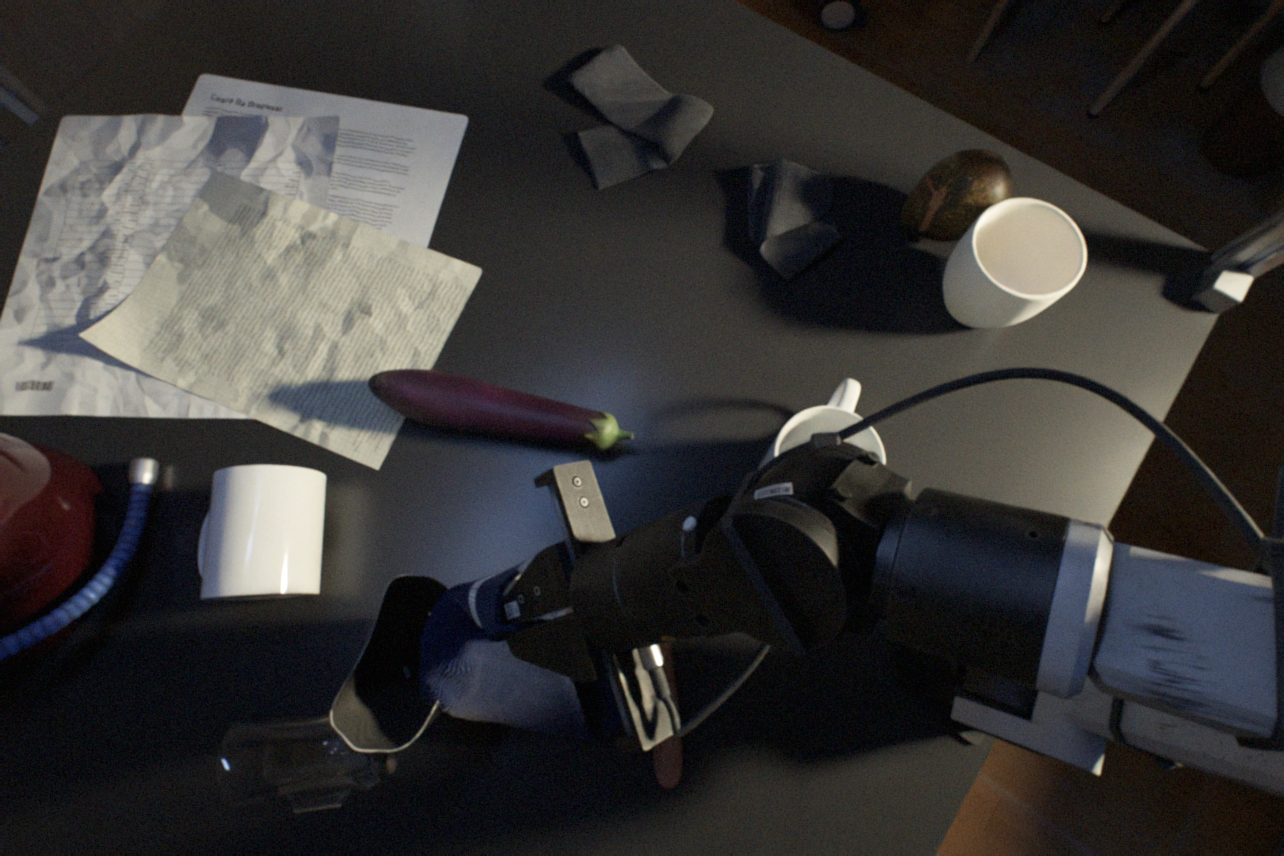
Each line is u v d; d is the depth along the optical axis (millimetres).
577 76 689
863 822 515
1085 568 202
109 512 577
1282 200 1467
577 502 365
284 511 517
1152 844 1178
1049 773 1210
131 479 575
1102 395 245
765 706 538
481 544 576
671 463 593
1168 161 1549
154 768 532
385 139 688
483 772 528
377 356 623
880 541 237
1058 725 370
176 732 539
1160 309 626
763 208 649
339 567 573
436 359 623
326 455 599
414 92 704
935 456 592
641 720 340
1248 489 1343
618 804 521
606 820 518
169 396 614
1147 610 202
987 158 573
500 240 656
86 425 610
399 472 594
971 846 1180
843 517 239
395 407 570
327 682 548
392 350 625
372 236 657
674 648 551
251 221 662
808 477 257
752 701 539
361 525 582
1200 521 1327
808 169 668
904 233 652
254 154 684
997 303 549
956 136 681
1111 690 209
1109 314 626
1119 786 1202
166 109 703
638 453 596
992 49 1642
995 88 1611
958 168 575
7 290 648
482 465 595
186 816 523
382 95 704
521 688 486
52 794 528
